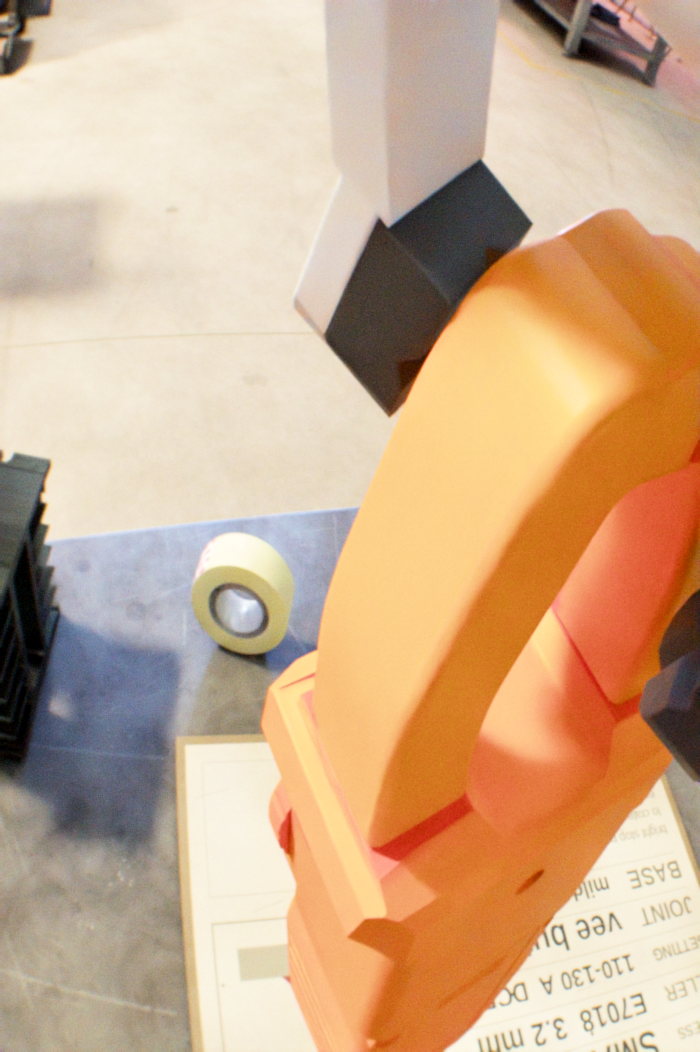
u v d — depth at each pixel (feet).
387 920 0.279
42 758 1.026
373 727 0.247
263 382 5.660
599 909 1.268
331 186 8.048
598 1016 1.149
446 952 0.347
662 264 0.216
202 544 1.400
